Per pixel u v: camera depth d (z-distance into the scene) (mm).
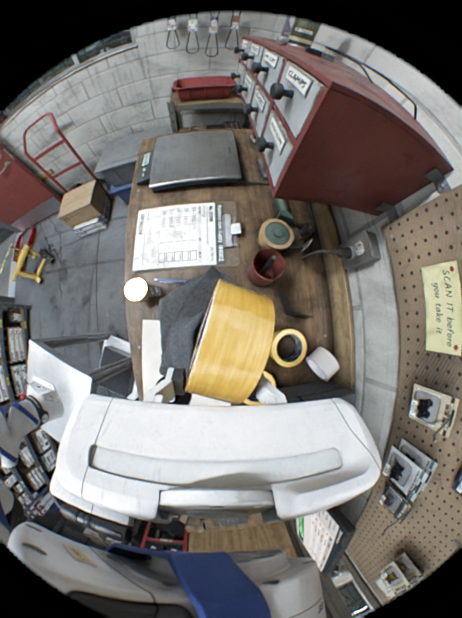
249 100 235
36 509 467
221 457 83
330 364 465
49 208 1107
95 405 98
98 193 1051
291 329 502
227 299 131
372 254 331
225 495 56
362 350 454
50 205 1075
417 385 226
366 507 296
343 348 513
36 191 783
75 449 67
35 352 506
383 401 363
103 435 81
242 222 533
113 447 77
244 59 108
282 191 263
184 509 60
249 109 212
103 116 532
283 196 278
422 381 232
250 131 531
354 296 469
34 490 649
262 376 154
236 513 60
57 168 782
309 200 287
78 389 531
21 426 286
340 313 513
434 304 202
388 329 352
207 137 468
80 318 1318
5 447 182
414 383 252
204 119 857
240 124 864
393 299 327
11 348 951
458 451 106
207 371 123
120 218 1337
